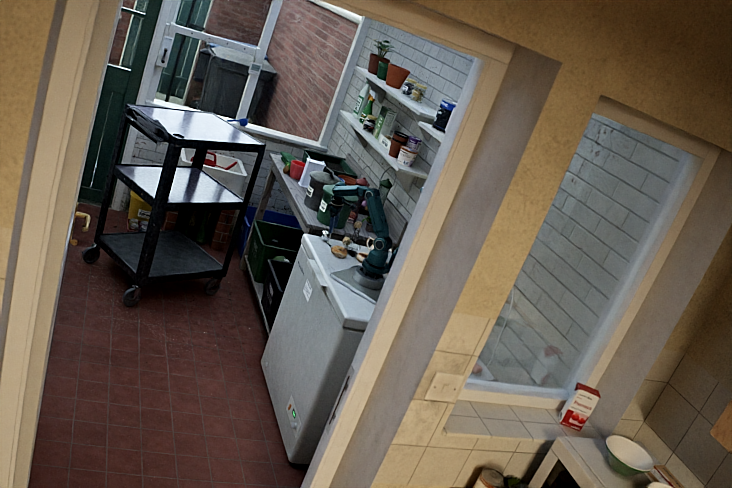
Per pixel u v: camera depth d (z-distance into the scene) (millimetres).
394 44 4419
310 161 4049
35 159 1344
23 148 1140
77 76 1296
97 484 2561
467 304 1585
